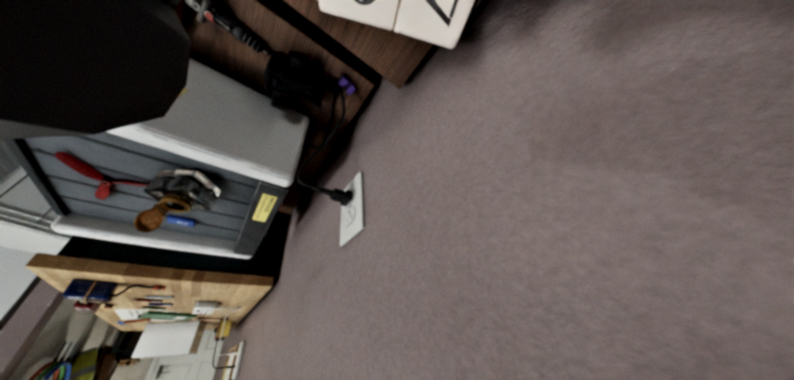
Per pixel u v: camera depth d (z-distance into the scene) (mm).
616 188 92
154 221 272
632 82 98
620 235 86
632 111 95
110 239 345
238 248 440
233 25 278
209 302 593
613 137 99
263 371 439
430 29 163
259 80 357
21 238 841
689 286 67
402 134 276
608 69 109
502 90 165
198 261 505
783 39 62
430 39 169
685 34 86
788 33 61
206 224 405
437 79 251
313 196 571
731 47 73
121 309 563
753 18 69
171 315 646
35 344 991
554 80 132
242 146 276
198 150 238
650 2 100
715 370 57
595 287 87
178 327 771
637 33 102
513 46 170
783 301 51
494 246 130
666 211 77
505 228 128
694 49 82
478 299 127
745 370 52
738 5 73
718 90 73
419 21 158
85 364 1389
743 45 70
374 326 196
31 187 846
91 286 375
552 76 134
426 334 148
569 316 91
